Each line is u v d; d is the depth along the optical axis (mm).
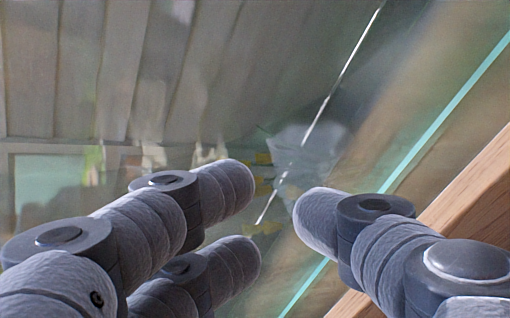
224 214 148
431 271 99
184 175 141
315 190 160
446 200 254
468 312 84
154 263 116
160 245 117
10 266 92
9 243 100
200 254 154
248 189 153
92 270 91
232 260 155
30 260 89
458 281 94
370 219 131
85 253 94
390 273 112
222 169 151
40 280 81
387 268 114
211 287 147
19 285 79
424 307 97
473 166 239
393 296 110
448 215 253
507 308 84
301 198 161
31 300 75
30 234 103
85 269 90
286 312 392
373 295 121
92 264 93
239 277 155
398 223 125
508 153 222
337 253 145
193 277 139
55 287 81
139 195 124
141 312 123
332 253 146
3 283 83
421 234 118
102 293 89
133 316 121
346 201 146
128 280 107
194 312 136
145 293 132
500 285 92
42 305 75
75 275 86
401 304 109
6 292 78
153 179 138
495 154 228
